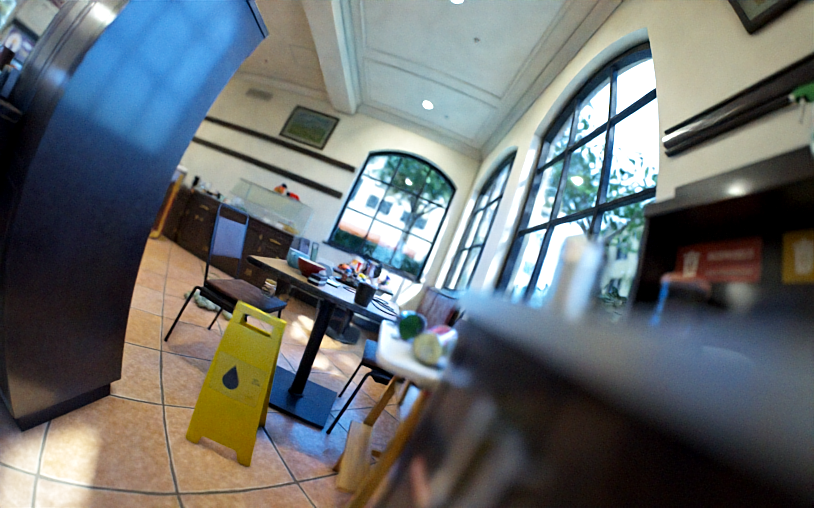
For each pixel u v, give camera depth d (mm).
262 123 3938
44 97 198
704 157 481
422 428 410
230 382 772
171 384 865
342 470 602
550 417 171
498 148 3374
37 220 244
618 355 116
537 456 159
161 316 1322
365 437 818
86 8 218
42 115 198
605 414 126
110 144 407
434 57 2540
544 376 204
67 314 369
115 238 524
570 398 163
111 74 314
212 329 1606
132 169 515
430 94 3226
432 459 323
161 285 1711
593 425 130
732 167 381
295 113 3990
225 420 728
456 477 245
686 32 520
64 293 356
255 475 685
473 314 364
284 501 632
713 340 65
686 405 65
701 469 52
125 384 659
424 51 2497
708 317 365
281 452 879
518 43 1939
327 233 3911
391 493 384
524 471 139
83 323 433
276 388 1322
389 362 537
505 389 257
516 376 244
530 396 208
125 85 370
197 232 3083
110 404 519
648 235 516
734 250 336
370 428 891
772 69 203
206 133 3828
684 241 493
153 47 387
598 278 262
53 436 226
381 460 535
